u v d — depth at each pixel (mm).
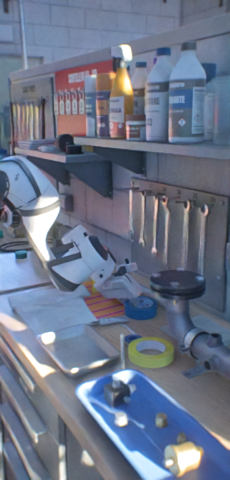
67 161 1742
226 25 1260
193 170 1467
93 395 1053
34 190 1156
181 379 1120
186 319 1166
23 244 2291
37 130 2486
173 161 1552
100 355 1229
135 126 1326
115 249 2001
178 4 5673
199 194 1439
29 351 1263
